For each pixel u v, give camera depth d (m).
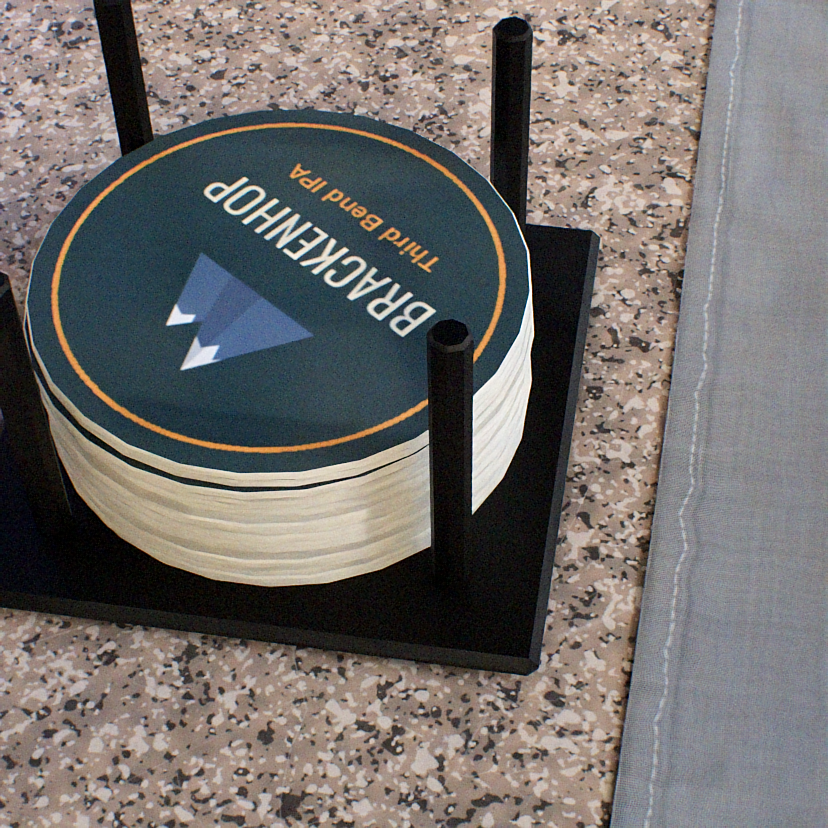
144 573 0.372
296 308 0.367
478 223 0.381
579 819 0.341
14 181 0.451
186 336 0.363
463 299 0.367
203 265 0.375
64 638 0.368
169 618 0.366
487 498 0.382
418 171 0.391
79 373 0.357
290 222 0.382
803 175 0.445
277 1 0.492
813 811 0.340
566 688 0.359
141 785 0.348
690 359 0.409
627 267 0.429
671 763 0.347
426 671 0.362
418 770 0.348
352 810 0.343
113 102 0.395
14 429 0.351
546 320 0.412
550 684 0.359
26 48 0.482
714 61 0.472
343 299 0.368
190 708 0.358
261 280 0.372
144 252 0.377
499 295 0.368
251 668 0.363
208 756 0.351
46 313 0.367
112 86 0.391
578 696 0.358
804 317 0.416
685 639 0.364
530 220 0.439
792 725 0.352
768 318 0.417
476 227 0.380
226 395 0.353
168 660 0.365
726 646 0.363
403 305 0.367
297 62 0.476
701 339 0.413
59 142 0.459
